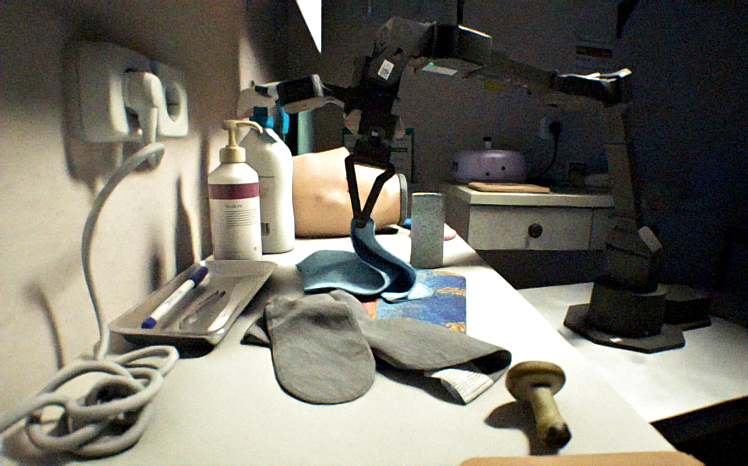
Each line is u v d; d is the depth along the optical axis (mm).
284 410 242
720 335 666
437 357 275
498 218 993
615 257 702
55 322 287
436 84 1286
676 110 1315
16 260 251
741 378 529
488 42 443
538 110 1310
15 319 249
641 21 1243
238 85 754
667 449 200
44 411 226
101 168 346
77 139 310
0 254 238
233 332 346
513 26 1245
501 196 975
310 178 680
